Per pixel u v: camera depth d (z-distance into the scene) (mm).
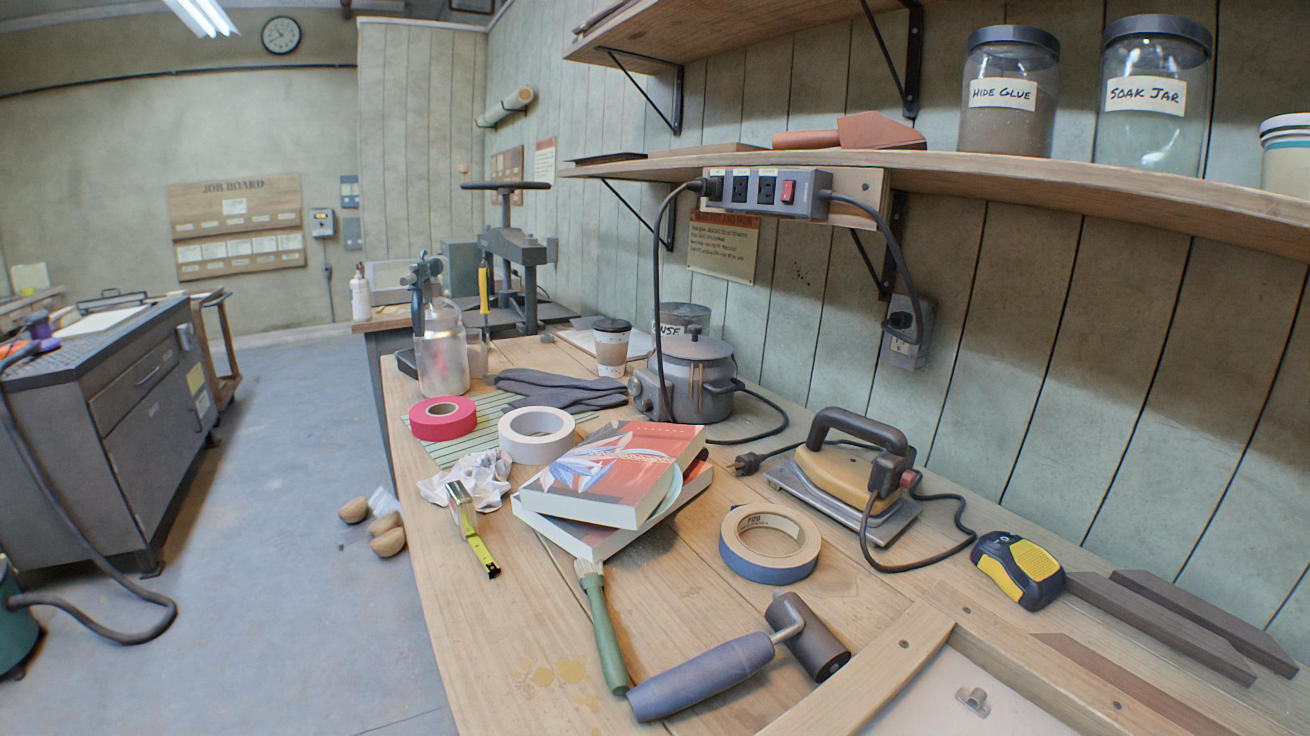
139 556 1109
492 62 2439
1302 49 201
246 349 3493
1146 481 428
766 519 527
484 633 362
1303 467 270
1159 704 244
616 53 947
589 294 1673
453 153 2640
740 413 835
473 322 1248
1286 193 179
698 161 658
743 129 923
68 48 1741
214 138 2803
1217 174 316
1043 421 541
